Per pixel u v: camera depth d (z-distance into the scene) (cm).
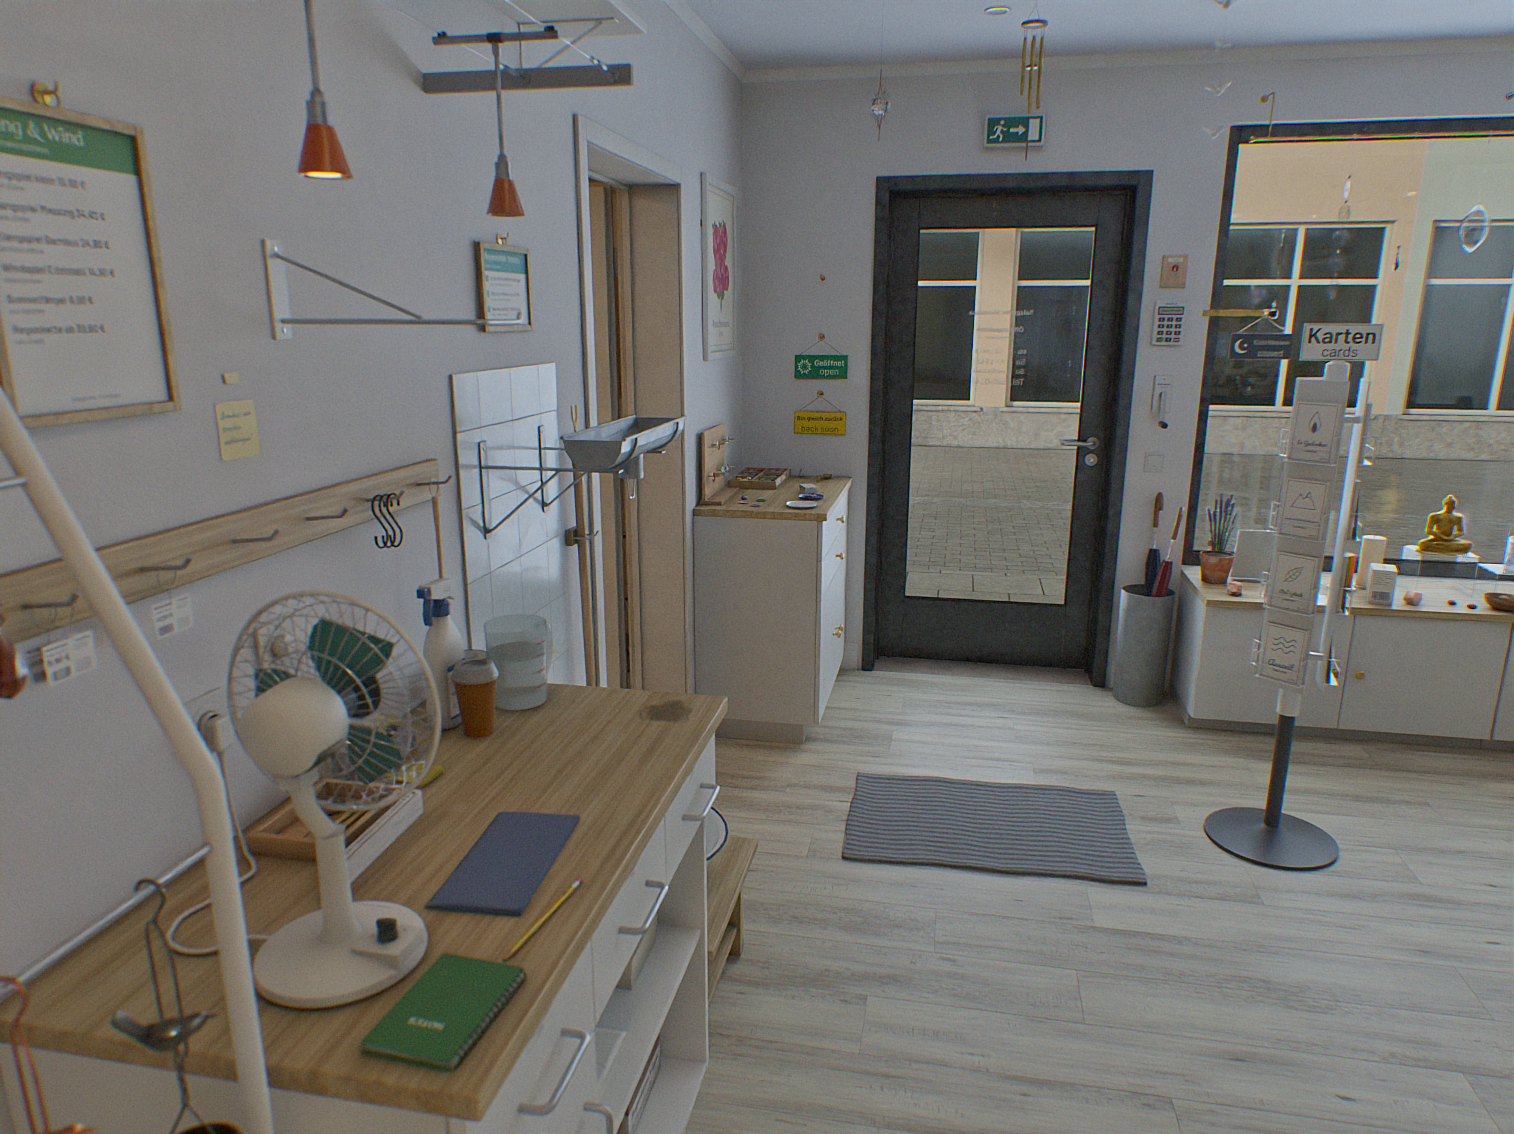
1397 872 298.5
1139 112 389.5
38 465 78.4
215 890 84.3
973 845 311.8
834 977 250.6
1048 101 394.8
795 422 443.8
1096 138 394.6
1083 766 368.1
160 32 119.3
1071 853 307.4
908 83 403.0
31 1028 101.5
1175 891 288.4
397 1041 97.5
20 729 105.9
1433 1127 204.8
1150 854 308.1
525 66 215.0
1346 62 372.4
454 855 133.2
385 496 167.9
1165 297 403.7
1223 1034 231.1
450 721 172.9
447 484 192.2
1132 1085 215.7
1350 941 265.5
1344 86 374.3
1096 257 422.5
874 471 442.4
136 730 121.2
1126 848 309.6
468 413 197.3
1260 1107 209.8
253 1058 88.8
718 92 378.4
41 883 109.4
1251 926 272.0
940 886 290.6
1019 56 387.7
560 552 247.2
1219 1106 210.1
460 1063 95.7
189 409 126.9
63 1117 105.2
